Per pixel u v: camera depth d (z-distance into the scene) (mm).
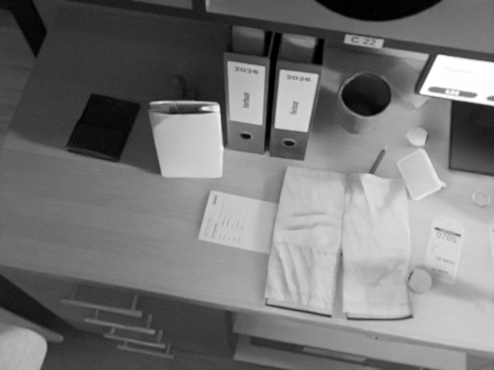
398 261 1078
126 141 1189
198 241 1098
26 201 1129
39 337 1597
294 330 1445
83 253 1086
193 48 1292
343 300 1043
